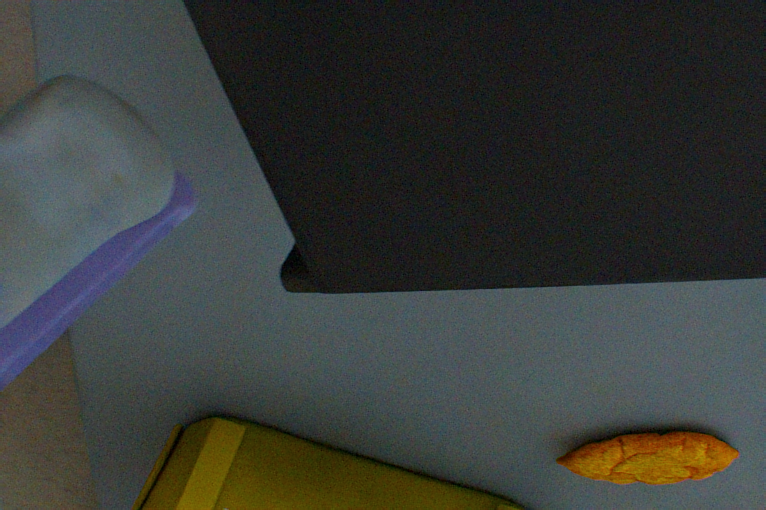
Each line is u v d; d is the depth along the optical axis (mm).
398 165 184
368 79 172
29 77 725
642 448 288
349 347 298
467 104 170
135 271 298
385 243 200
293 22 167
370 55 168
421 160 182
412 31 162
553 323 268
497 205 185
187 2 169
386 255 203
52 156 55
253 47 173
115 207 57
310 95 177
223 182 260
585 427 298
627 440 290
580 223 183
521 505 340
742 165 164
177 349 322
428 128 176
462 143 177
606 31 153
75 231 53
